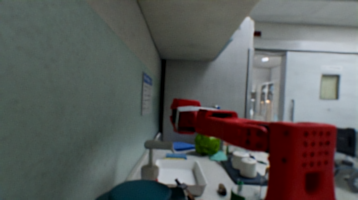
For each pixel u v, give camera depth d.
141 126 0.737
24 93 0.173
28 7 0.174
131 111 0.570
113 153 0.425
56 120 0.220
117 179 0.462
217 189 0.656
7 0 0.154
